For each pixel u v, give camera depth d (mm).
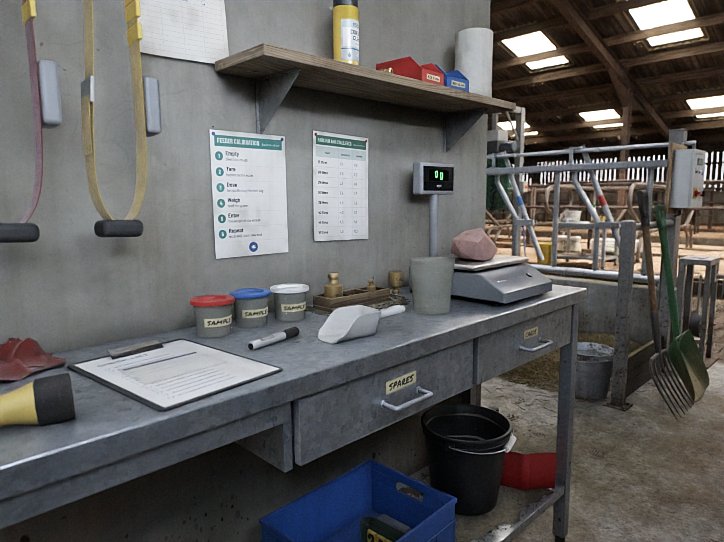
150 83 965
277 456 915
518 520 1539
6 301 942
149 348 993
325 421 934
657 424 2685
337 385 946
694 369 3148
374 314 1086
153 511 1175
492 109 1708
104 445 649
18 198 941
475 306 1395
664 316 3399
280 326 1192
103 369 885
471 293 1435
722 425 2668
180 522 1225
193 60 1140
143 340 1082
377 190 1590
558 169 4196
